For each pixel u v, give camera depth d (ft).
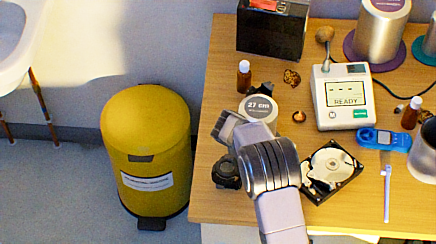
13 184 7.982
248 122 3.557
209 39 6.571
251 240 5.434
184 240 7.523
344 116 5.285
